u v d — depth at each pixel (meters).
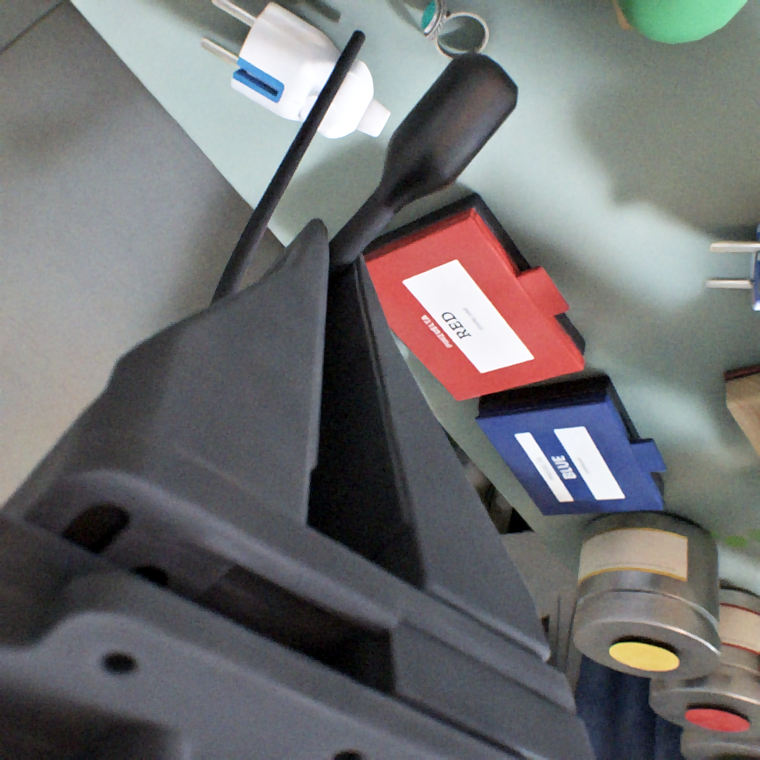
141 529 0.057
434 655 0.068
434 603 0.071
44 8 1.202
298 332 0.092
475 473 1.983
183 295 1.310
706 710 0.489
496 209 0.324
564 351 0.352
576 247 0.328
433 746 0.058
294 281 0.102
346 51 0.266
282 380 0.080
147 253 1.266
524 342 0.355
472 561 0.083
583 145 0.289
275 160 0.336
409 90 0.291
